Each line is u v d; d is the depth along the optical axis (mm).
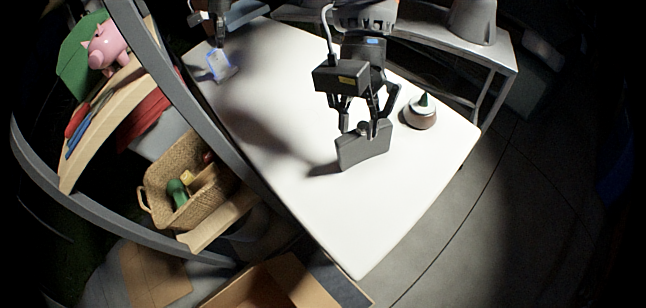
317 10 899
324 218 427
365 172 463
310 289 682
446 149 458
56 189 175
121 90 254
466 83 1507
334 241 401
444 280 892
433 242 1006
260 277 783
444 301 835
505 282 783
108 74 308
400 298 896
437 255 968
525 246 842
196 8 1821
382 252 377
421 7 822
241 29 931
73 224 1394
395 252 1020
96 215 275
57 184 180
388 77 597
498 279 807
